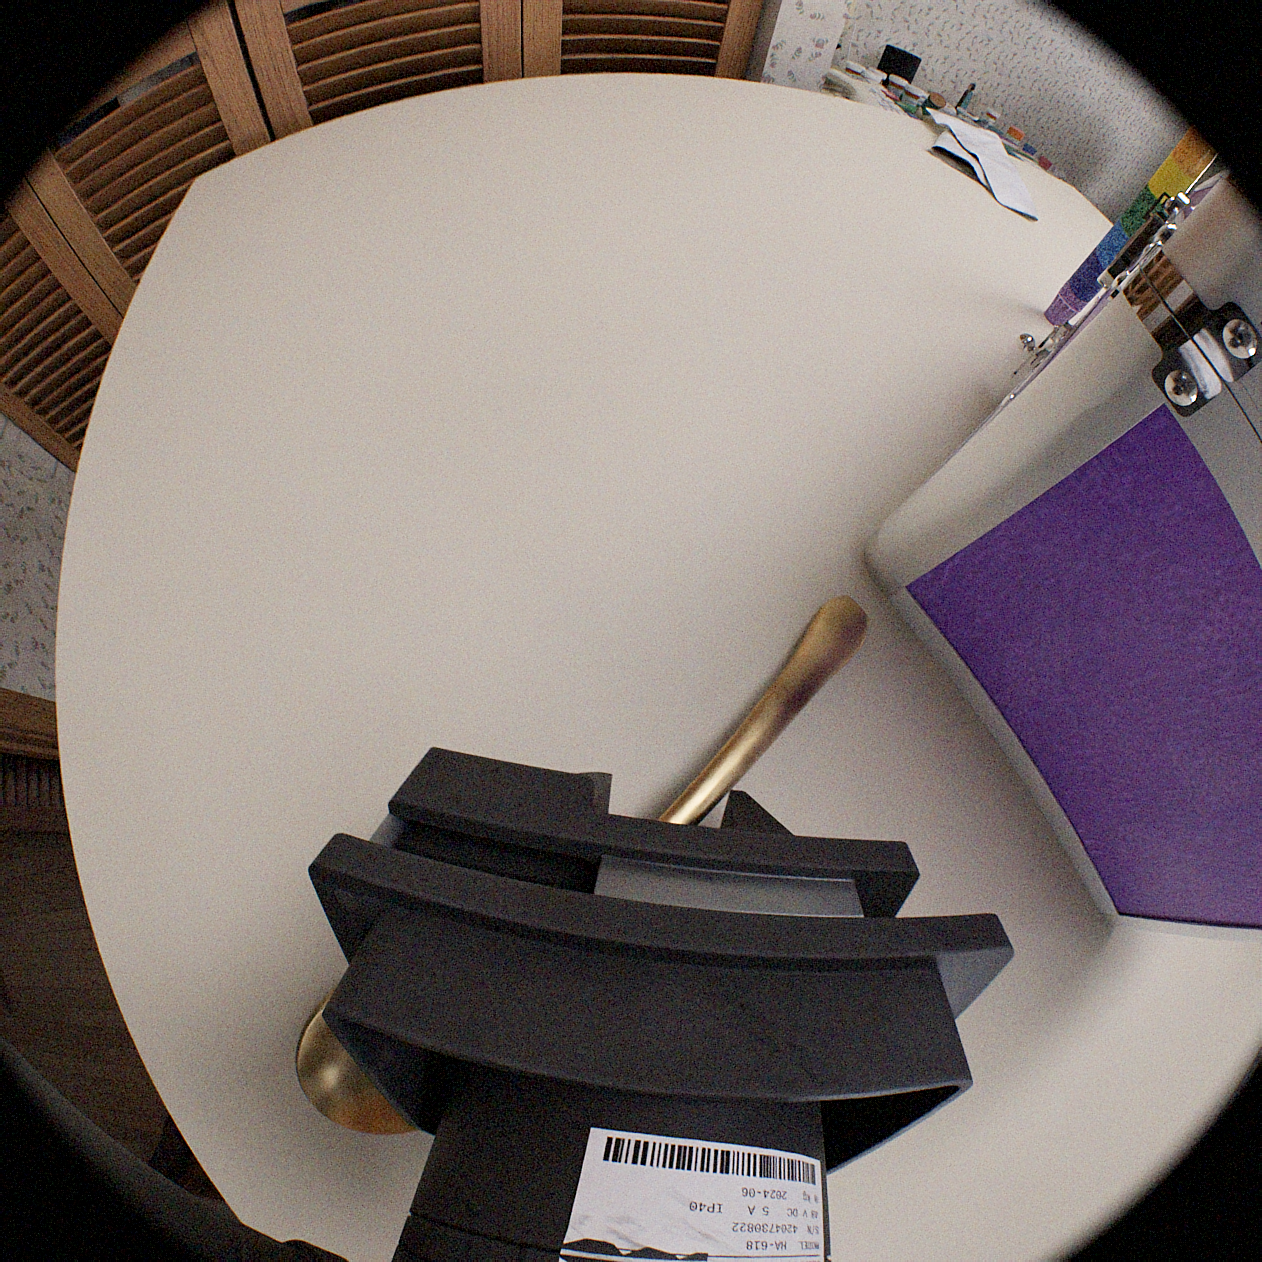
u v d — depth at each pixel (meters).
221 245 0.205
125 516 0.152
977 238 0.274
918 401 0.201
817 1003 0.052
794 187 0.253
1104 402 0.068
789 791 0.150
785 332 0.203
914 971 0.055
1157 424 0.061
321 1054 0.102
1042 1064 0.124
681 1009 0.051
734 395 0.188
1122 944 0.140
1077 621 0.106
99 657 0.136
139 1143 0.497
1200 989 0.131
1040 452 0.089
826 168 0.272
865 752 0.155
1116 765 0.113
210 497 0.158
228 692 0.141
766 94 0.328
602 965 0.056
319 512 0.160
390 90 0.317
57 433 0.446
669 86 0.308
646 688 0.155
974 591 0.135
